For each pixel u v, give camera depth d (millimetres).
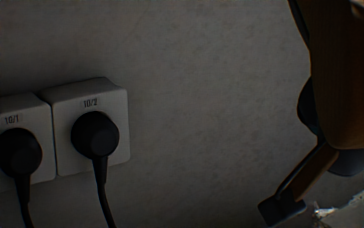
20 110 859
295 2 545
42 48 894
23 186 861
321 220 946
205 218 1034
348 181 1104
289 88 1028
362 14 428
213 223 1040
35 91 904
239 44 985
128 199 985
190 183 1011
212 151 1011
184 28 951
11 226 937
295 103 1038
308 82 687
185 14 947
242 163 1032
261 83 1011
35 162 853
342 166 663
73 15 897
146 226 1004
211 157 1013
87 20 905
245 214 1055
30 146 848
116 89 895
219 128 1006
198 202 1023
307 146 1063
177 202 1012
